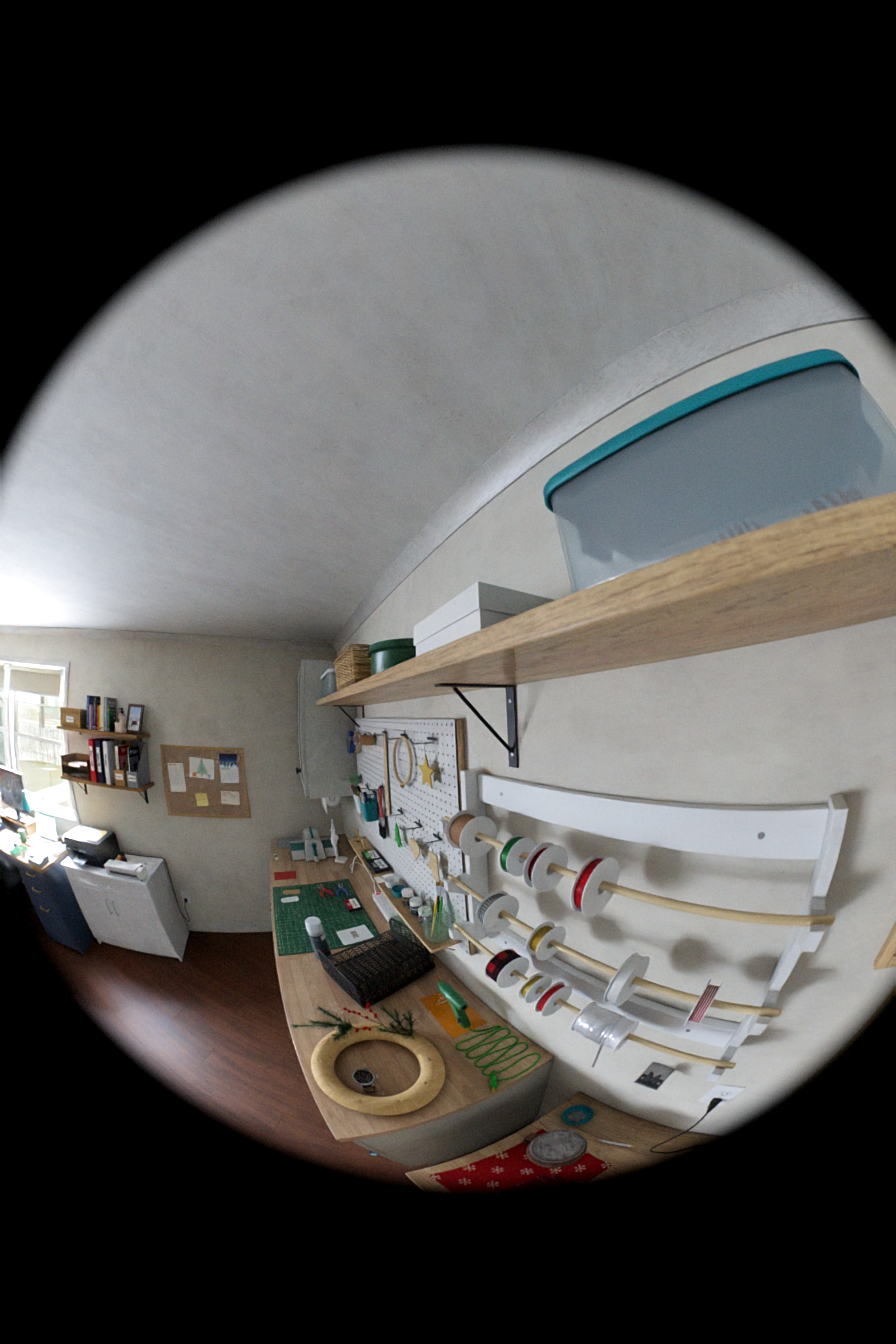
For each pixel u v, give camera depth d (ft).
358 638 5.528
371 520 2.659
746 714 0.863
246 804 5.546
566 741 1.587
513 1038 1.366
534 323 0.857
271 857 4.804
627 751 1.288
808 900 0.409
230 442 1.269
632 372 1.036
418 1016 1.655
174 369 0.469
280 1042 1.541
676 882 0.967
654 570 0.477
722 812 0.838
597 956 1.175
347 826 6.559
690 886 0.908
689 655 1.032
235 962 3.180
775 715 0.764
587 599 0.601
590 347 0.970
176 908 3.289
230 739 5.652
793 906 0.493
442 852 2.454
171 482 1.319
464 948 2.108
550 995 1.006
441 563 2.877
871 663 0.435
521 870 1.367
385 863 3.658
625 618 0.553
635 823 1.140
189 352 0.434
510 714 1.939
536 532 1.836
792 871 0.561
